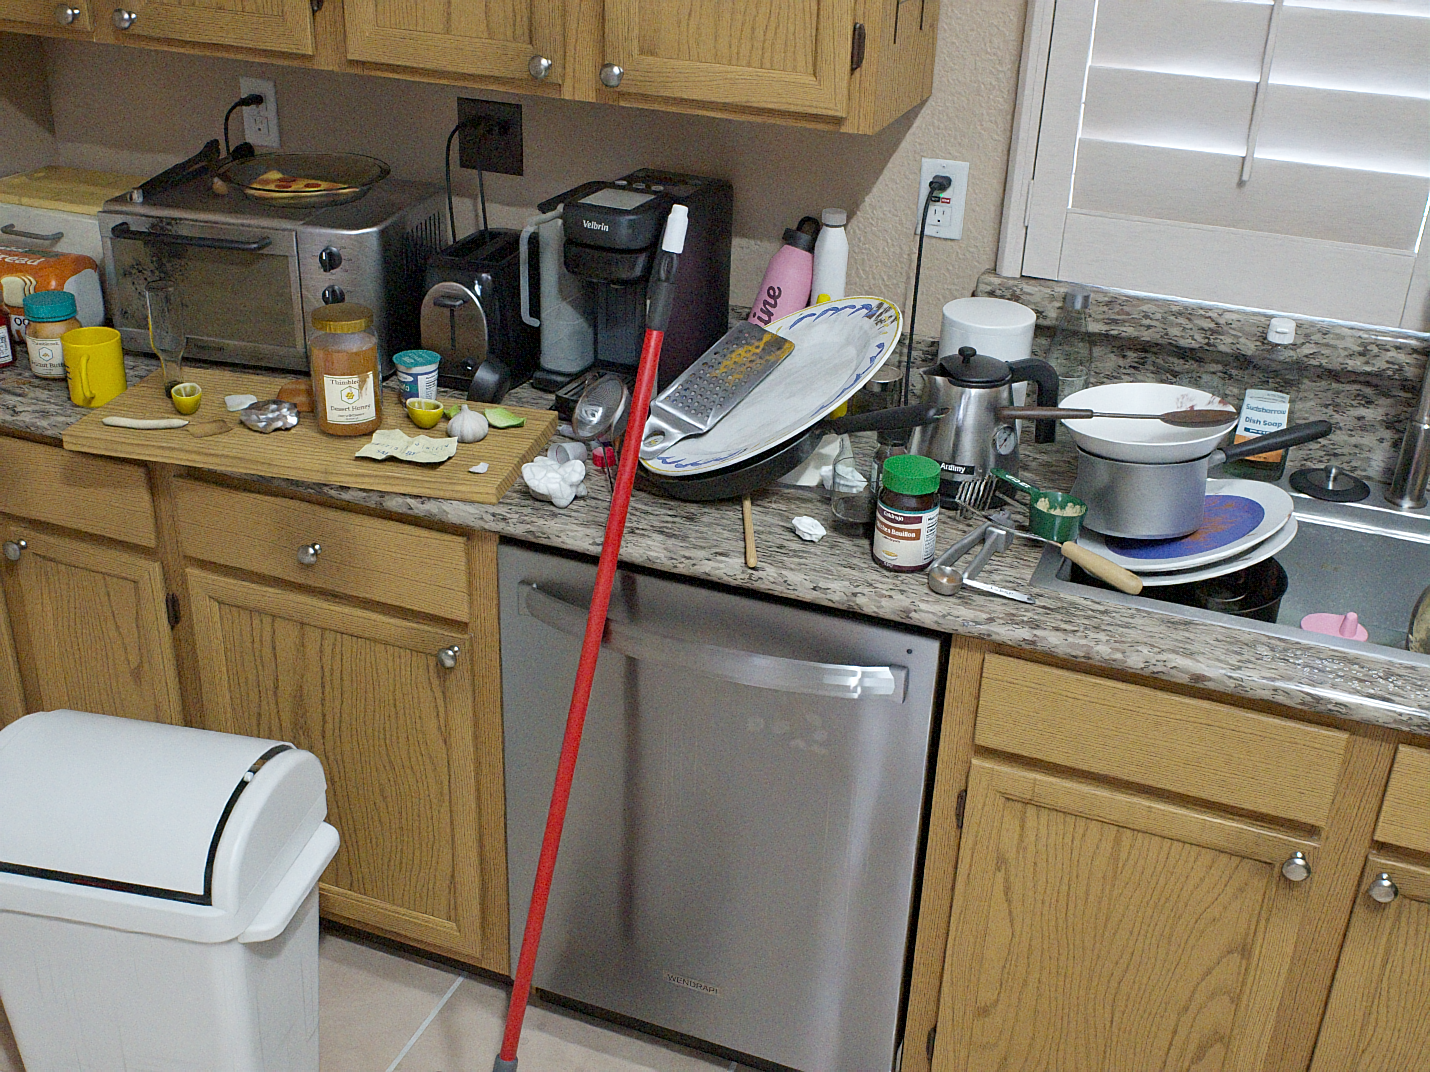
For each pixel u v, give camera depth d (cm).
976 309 220.2
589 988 233.6
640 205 217.5
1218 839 184.6
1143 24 207.3
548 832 203.2
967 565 193.9
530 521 201.5
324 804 211.8
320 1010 248.3
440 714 223.4
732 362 217.9
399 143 259.3
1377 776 176.4
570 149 248.4
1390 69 199.4
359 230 227.1
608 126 244.4
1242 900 187.9
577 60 209.0
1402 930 181.8
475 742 223.1
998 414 200.9
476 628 215.9
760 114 202.8
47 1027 205.6
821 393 205.6
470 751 222.9
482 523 203.6
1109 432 206.7
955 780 197.3
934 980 211.9
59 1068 209.4
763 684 192.9
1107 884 194.0
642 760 211.6
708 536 198.4
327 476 207.6
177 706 242.0
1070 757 187.4
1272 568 206.6
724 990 223.6
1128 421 209.0
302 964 216.4
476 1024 246.8
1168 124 211.9
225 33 224.6
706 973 223.5
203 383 231.0
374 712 228.0
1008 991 206.5
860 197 234.3
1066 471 220.4
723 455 202.7
